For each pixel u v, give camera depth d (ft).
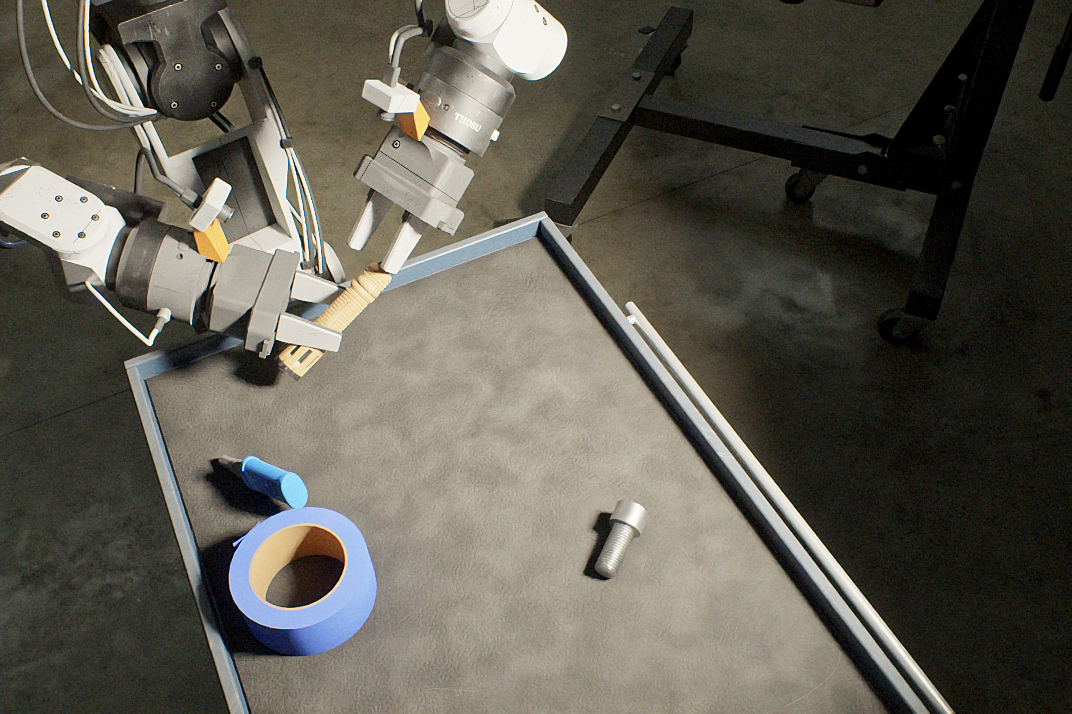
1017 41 6.599
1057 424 6.729
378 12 10.408
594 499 3.145
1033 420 6.759
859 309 7.470
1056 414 6.781
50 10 10.746
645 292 7.679
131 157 9.039
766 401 6.963
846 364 7.141
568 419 3.348
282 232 4.729
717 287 7.679
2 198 3.070
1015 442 6.652
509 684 2.775
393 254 3.307
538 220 3.881
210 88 4.277
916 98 9.075
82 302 3.397
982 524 6.272
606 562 2.928
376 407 3.417
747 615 2.873
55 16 10.662
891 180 7.691
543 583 2.967
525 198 8.436
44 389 7.329
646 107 8.189
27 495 6.737
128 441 6.990
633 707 2.718
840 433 6.763
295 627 2.738
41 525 6.579
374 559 3.044
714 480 3.169
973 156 7.296
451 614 2.917
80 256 3.122
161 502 6.653
